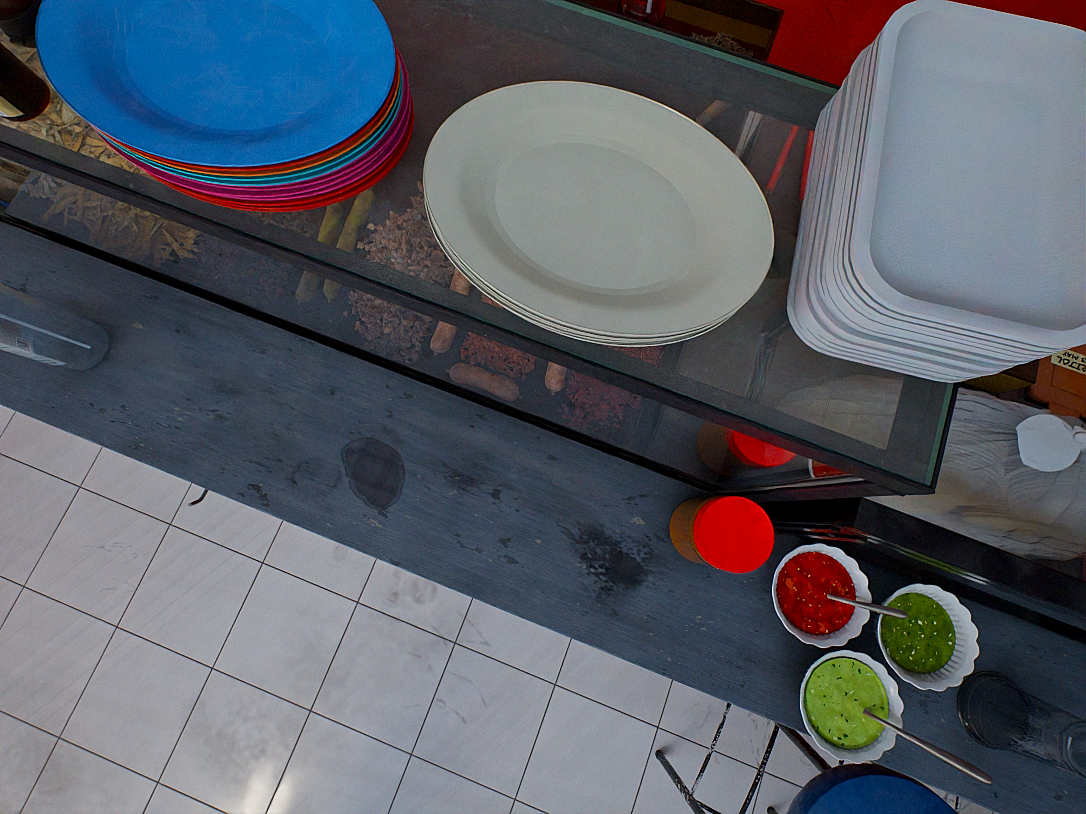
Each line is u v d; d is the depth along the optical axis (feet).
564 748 5.214
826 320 1.095
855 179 1.033
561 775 5.165
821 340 1.172
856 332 1.080
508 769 5.171
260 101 1.203
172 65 1.221
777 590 2.174
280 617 5.439
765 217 1.204
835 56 5.960
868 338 1.078
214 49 1.232
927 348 1.075
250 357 2.521
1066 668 2.271
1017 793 2.171
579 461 2.434
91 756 5.161
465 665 5.361
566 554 2.349
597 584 2.324
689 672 2.254
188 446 2.432
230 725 5.228
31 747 5.171
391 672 5.340
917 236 1.059
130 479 5.711
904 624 2.172
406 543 2.352
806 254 1.184
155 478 5.716
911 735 1.968
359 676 5.330
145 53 1.227
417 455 2.433
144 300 2.576
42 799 5.081
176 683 5.301
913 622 2.173
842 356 1.198
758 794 5.148
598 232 1.247
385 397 2.488
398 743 5.208
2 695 5.264
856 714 2.076
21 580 5.489
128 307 2.567
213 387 2.490
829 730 2.068
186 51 1.230
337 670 5.339
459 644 5.408
